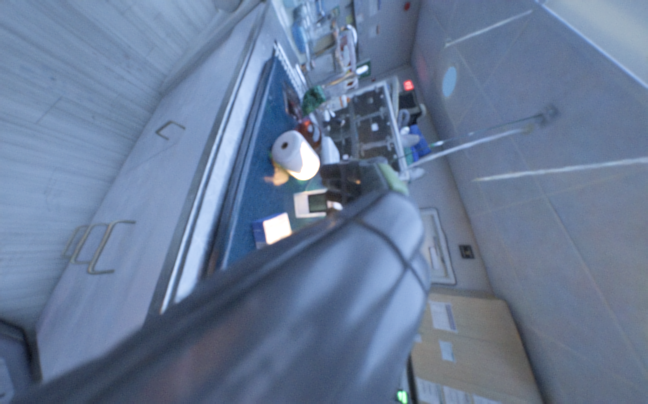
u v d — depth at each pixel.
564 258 0.977
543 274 1.119
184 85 0.570
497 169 1.430
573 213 0.907
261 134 0.276
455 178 2.159
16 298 0.403
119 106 0.635
